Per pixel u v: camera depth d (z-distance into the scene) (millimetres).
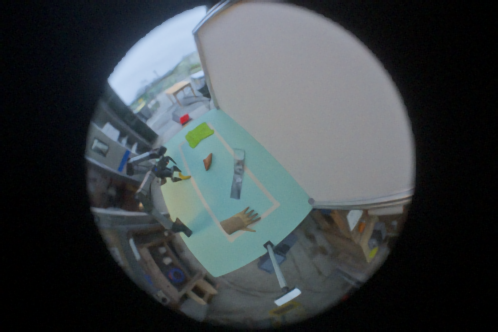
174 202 578
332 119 192
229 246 470
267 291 614
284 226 518
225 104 774
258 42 144
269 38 112
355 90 79
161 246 694
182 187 629
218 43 212
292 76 196
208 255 428
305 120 287
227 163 699
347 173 231
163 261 516
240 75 355
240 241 487
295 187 618
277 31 77
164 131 2058
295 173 582
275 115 403
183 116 2175
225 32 133
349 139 173
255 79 317
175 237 1042
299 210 554
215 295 512
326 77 120
